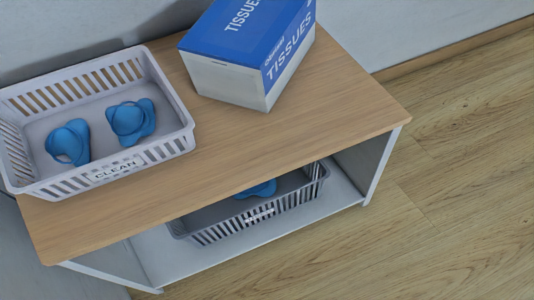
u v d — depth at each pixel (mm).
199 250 1119
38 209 674
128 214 667
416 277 1150
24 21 736
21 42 769
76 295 824
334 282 1151
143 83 808
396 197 1284
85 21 790
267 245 1214
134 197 683
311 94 787
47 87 815
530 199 1265
